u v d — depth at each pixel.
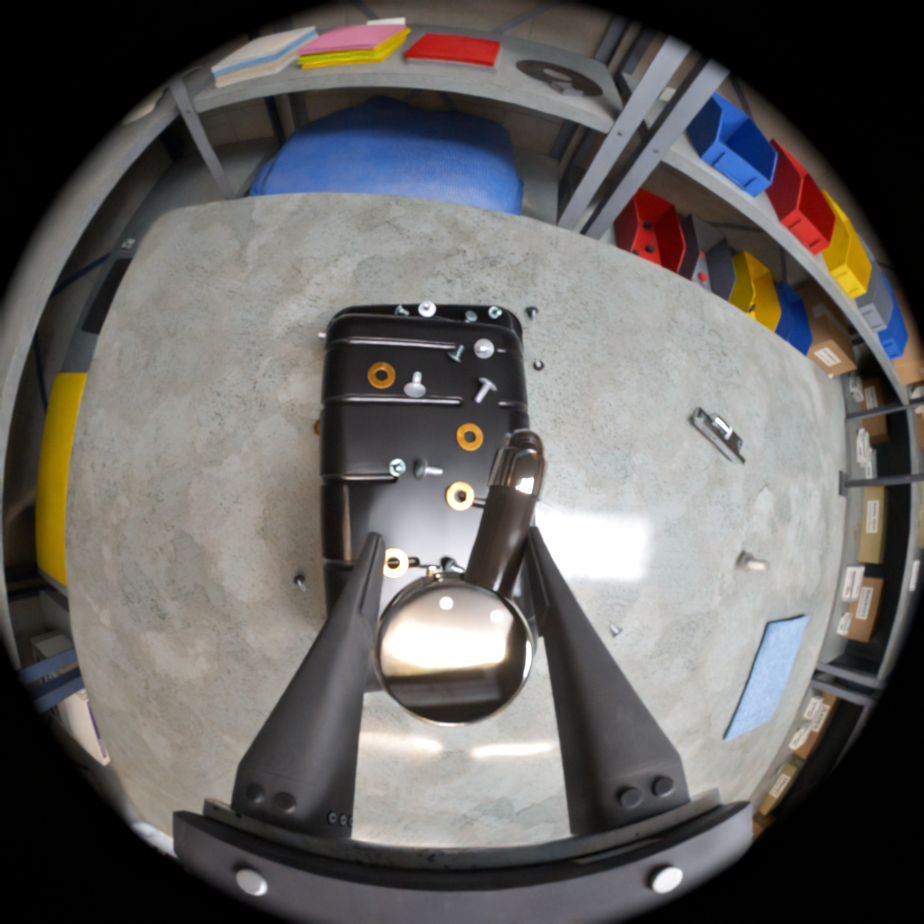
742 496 0.440
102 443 0.338
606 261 0.441
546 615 0.091
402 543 0.261
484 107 0.627
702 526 0.426
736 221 0.725
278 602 0.359
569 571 0.399
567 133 0.653
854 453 0.870
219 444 0.364
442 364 0.287
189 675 0.331
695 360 0.446
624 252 0.448
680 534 0.420
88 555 0.320
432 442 0.277
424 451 0.274
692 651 0.412
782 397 0.474
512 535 0.113
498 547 0.111
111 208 0.498
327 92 0.562
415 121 0.586
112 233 0.564
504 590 0.109
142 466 0.347
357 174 0.542
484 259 0.418
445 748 0.364
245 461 0.366
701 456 0.434
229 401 0.369
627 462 0.417
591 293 0.432
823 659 0.779
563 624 0.082
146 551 0.339
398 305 0.348
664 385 0.434
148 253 0.362
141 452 0.348
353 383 0.263
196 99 0.253
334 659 0.074
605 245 0.445
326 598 0.252
